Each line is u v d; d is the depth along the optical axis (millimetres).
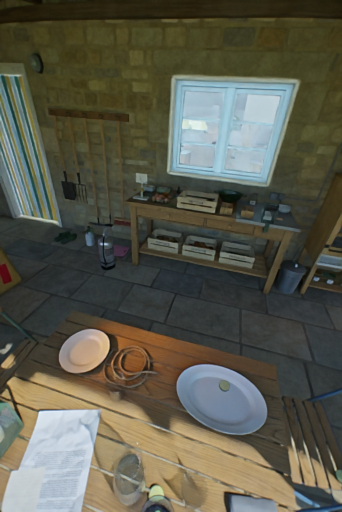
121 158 2788
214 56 2053
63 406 819
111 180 2974
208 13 1872
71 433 753
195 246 2841
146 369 960
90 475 671
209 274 2784
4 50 2495
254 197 2611
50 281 2464
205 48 2046
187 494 651
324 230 2273
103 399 847
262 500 644
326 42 1832
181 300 2351
